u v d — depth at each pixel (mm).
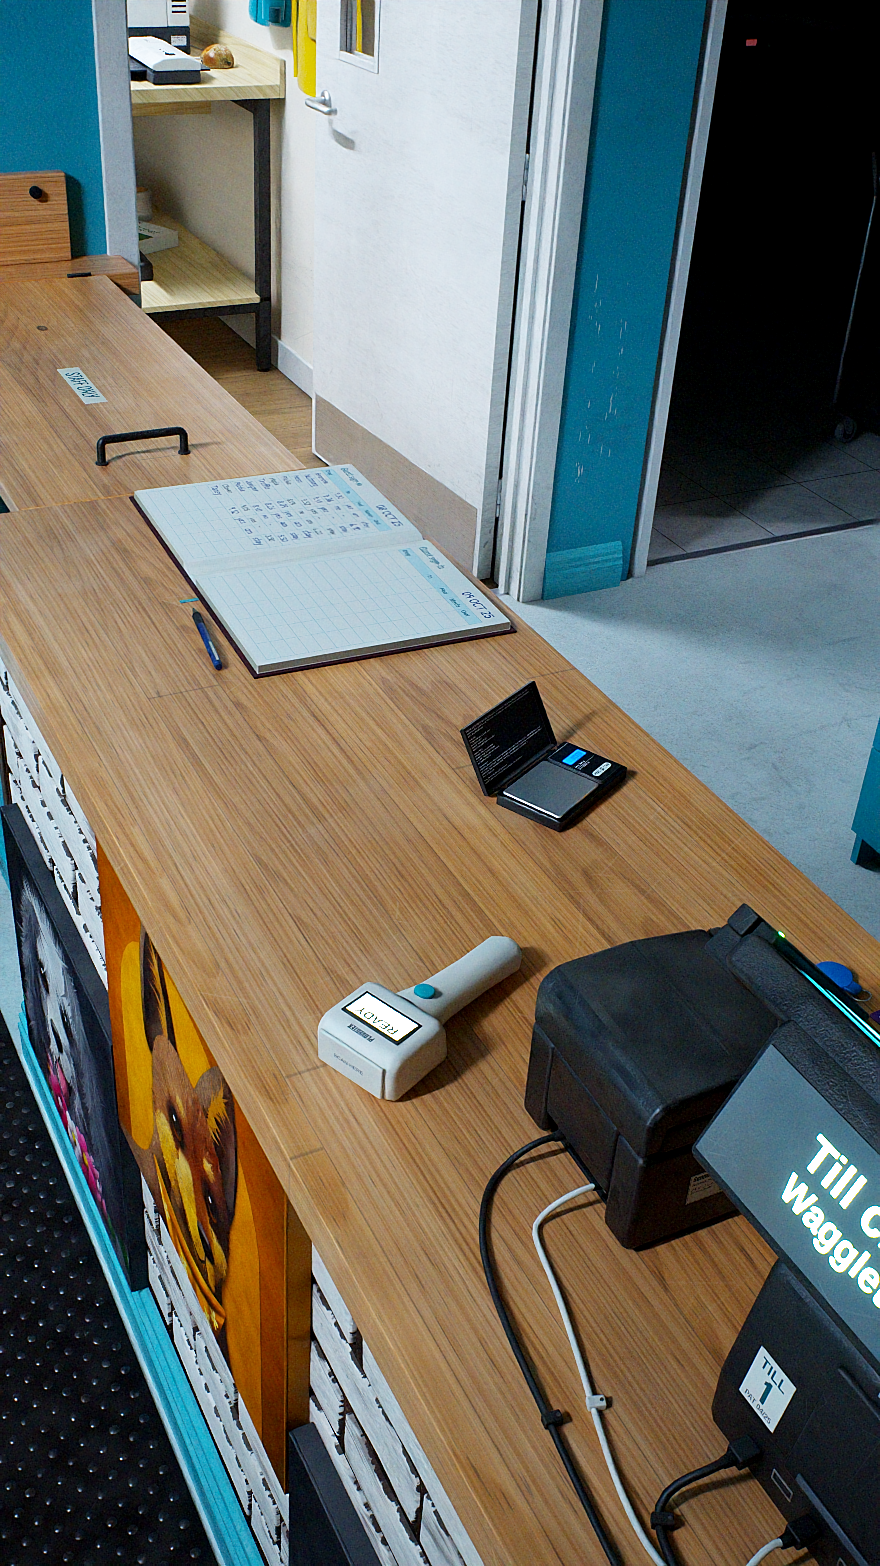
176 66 4582
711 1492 933
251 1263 1361
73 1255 2186
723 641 3809
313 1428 1375
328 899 1384
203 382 2445
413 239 3843
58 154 2863
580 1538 905
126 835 1447
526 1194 1116
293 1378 1348
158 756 1560
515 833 1484
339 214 4134
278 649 1727
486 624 1803
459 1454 944
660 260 3585
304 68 4398
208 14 5159
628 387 3734
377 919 1365
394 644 1758
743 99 6730
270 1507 1621
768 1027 1068
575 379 3652
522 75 3329
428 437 4022
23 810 2103
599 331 3612
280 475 2127
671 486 4593
